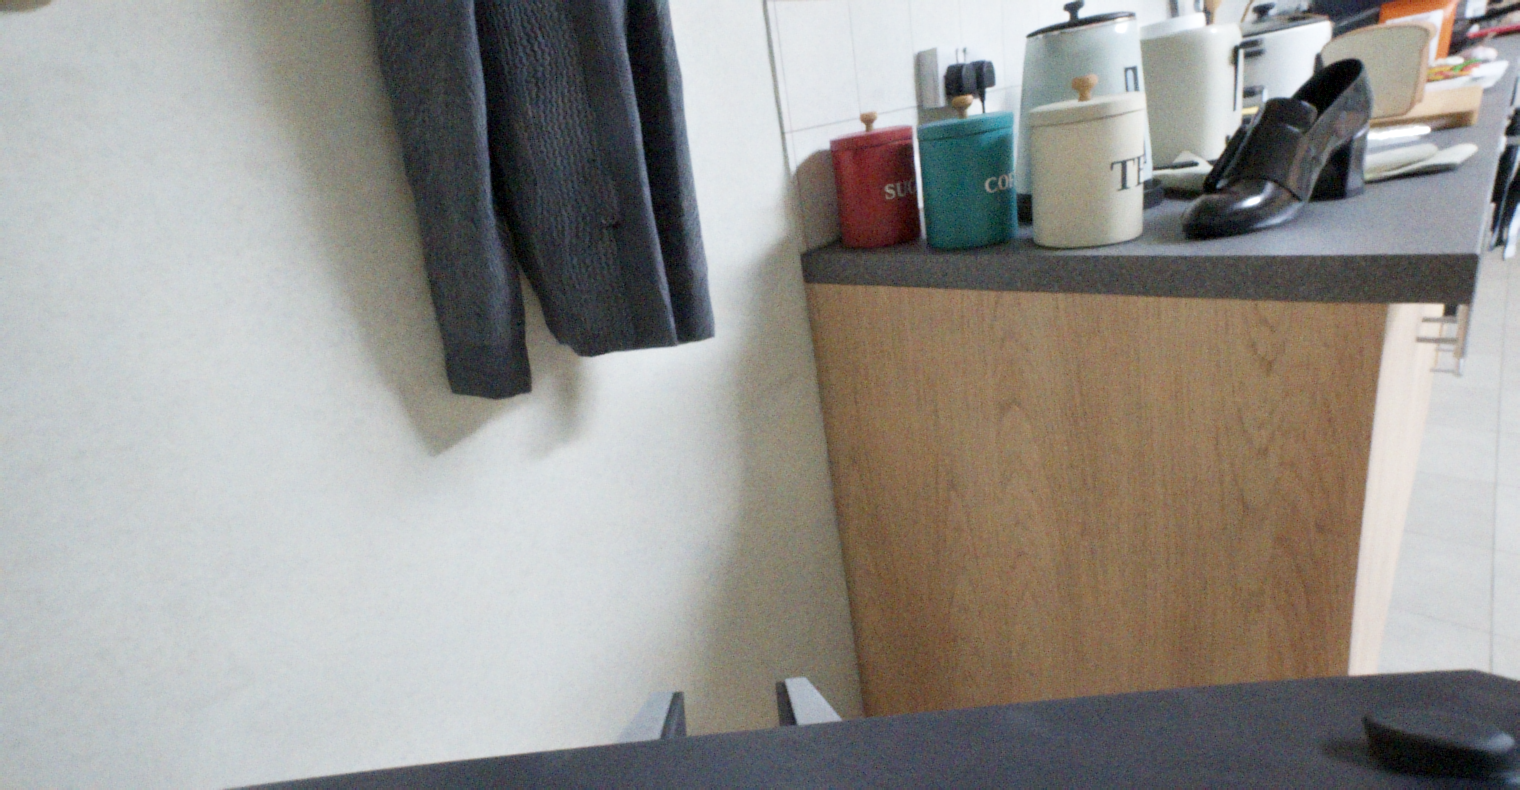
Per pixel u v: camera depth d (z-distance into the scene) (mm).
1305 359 605
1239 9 2383
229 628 534
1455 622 1358
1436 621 1365
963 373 838
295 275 540
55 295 451
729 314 872
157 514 497
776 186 907
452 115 512
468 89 500
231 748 544
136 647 498
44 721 471
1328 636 666
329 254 555
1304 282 588
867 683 1156
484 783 52
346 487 581
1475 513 1627
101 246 463
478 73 500
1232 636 725
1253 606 701
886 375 918
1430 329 1260
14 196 436
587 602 765
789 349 958
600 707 792
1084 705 57
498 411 669
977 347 813
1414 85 1022
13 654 458
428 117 529
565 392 719
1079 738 50
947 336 836
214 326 508
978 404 837
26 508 453
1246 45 979
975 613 948
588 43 518
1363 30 1037
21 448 449
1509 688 55
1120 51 809
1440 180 736
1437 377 2223
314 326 552
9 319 439
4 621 453
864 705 1181
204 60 490
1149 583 766
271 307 531
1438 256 532
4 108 430
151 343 485
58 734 477
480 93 504
